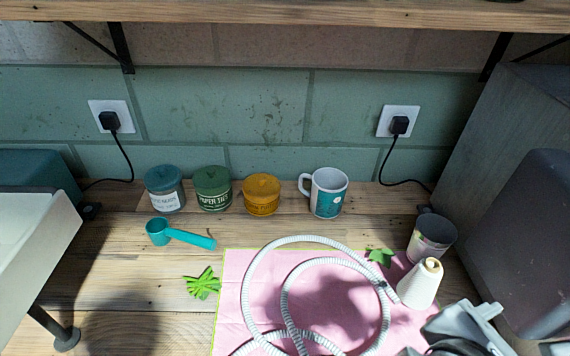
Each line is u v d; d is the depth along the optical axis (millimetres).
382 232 682
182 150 767
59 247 416
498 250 444
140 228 674
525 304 394
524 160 400
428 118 710
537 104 437
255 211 696
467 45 598
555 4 414
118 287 565
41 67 620
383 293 554
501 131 508
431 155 784
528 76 470
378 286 565
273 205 696
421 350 494
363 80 647
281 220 702
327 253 634
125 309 535
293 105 684
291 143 757
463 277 599
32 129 719
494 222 453
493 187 525
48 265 395
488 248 465
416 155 784
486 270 469
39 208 427
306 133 737
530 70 491
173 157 781
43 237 386
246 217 707
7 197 424
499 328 506
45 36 578
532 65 509
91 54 602
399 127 673
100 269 593
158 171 654
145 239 651
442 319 294
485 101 547
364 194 775
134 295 554
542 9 384
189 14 357
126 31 575
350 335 509
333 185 728
